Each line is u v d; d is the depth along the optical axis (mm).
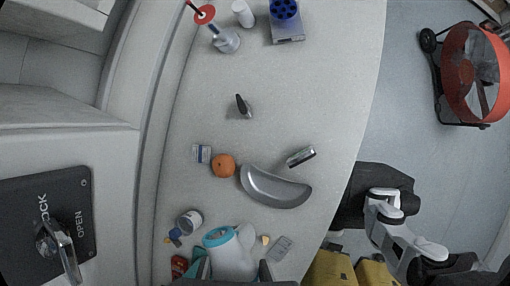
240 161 598
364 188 1194
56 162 88
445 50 922
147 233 660
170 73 569
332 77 527
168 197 665
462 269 281
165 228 680
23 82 164
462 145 1120
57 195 82
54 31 128
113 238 155
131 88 413
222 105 600
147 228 656
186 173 641
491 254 889
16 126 61
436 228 1198
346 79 518
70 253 66
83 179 104
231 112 595
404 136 1262
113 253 155
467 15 959
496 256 791
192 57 615
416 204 950
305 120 551
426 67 1174
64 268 62
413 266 435
